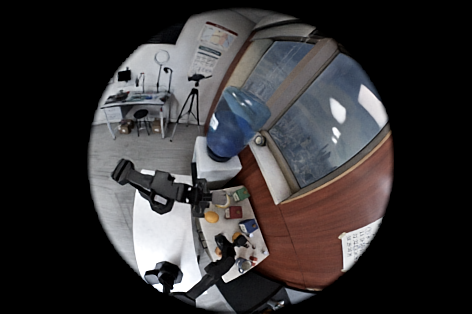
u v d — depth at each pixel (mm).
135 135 1027
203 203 287
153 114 1300
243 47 780
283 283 300
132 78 449
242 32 563
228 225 525
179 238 403
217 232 464
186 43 511
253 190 717
